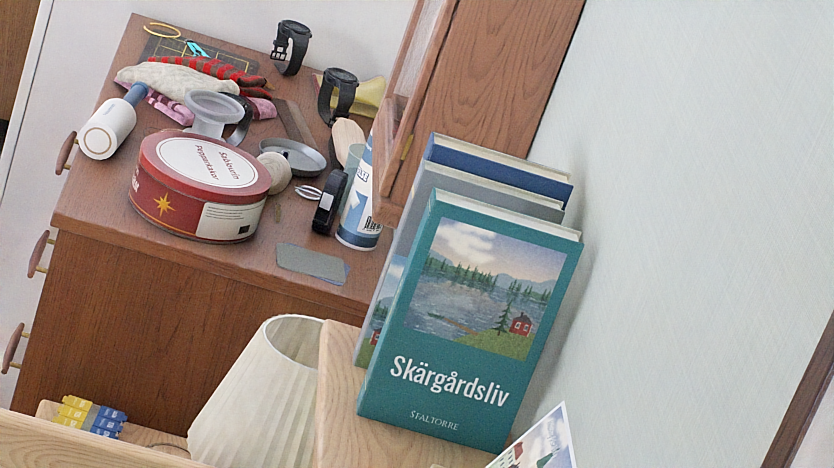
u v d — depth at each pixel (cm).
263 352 191.3
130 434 233.4
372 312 157.4
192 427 198.7
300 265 235.3
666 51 145.2
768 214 110.8
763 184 113.3
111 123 243.5
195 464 186.8
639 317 131.3
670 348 122.2
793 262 104.4
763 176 113.7
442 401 151.5
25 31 433.3
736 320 111.0
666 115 139.7
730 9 131.1
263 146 264.6
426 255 146.2
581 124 167.2
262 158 251.4
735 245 115.2
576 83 174.2
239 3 301.5
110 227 228.0
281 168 250.5
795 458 91.4
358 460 145.7
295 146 268.0
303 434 190.0
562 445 140.2
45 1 301.1
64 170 312.9
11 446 184.3
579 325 147.2
